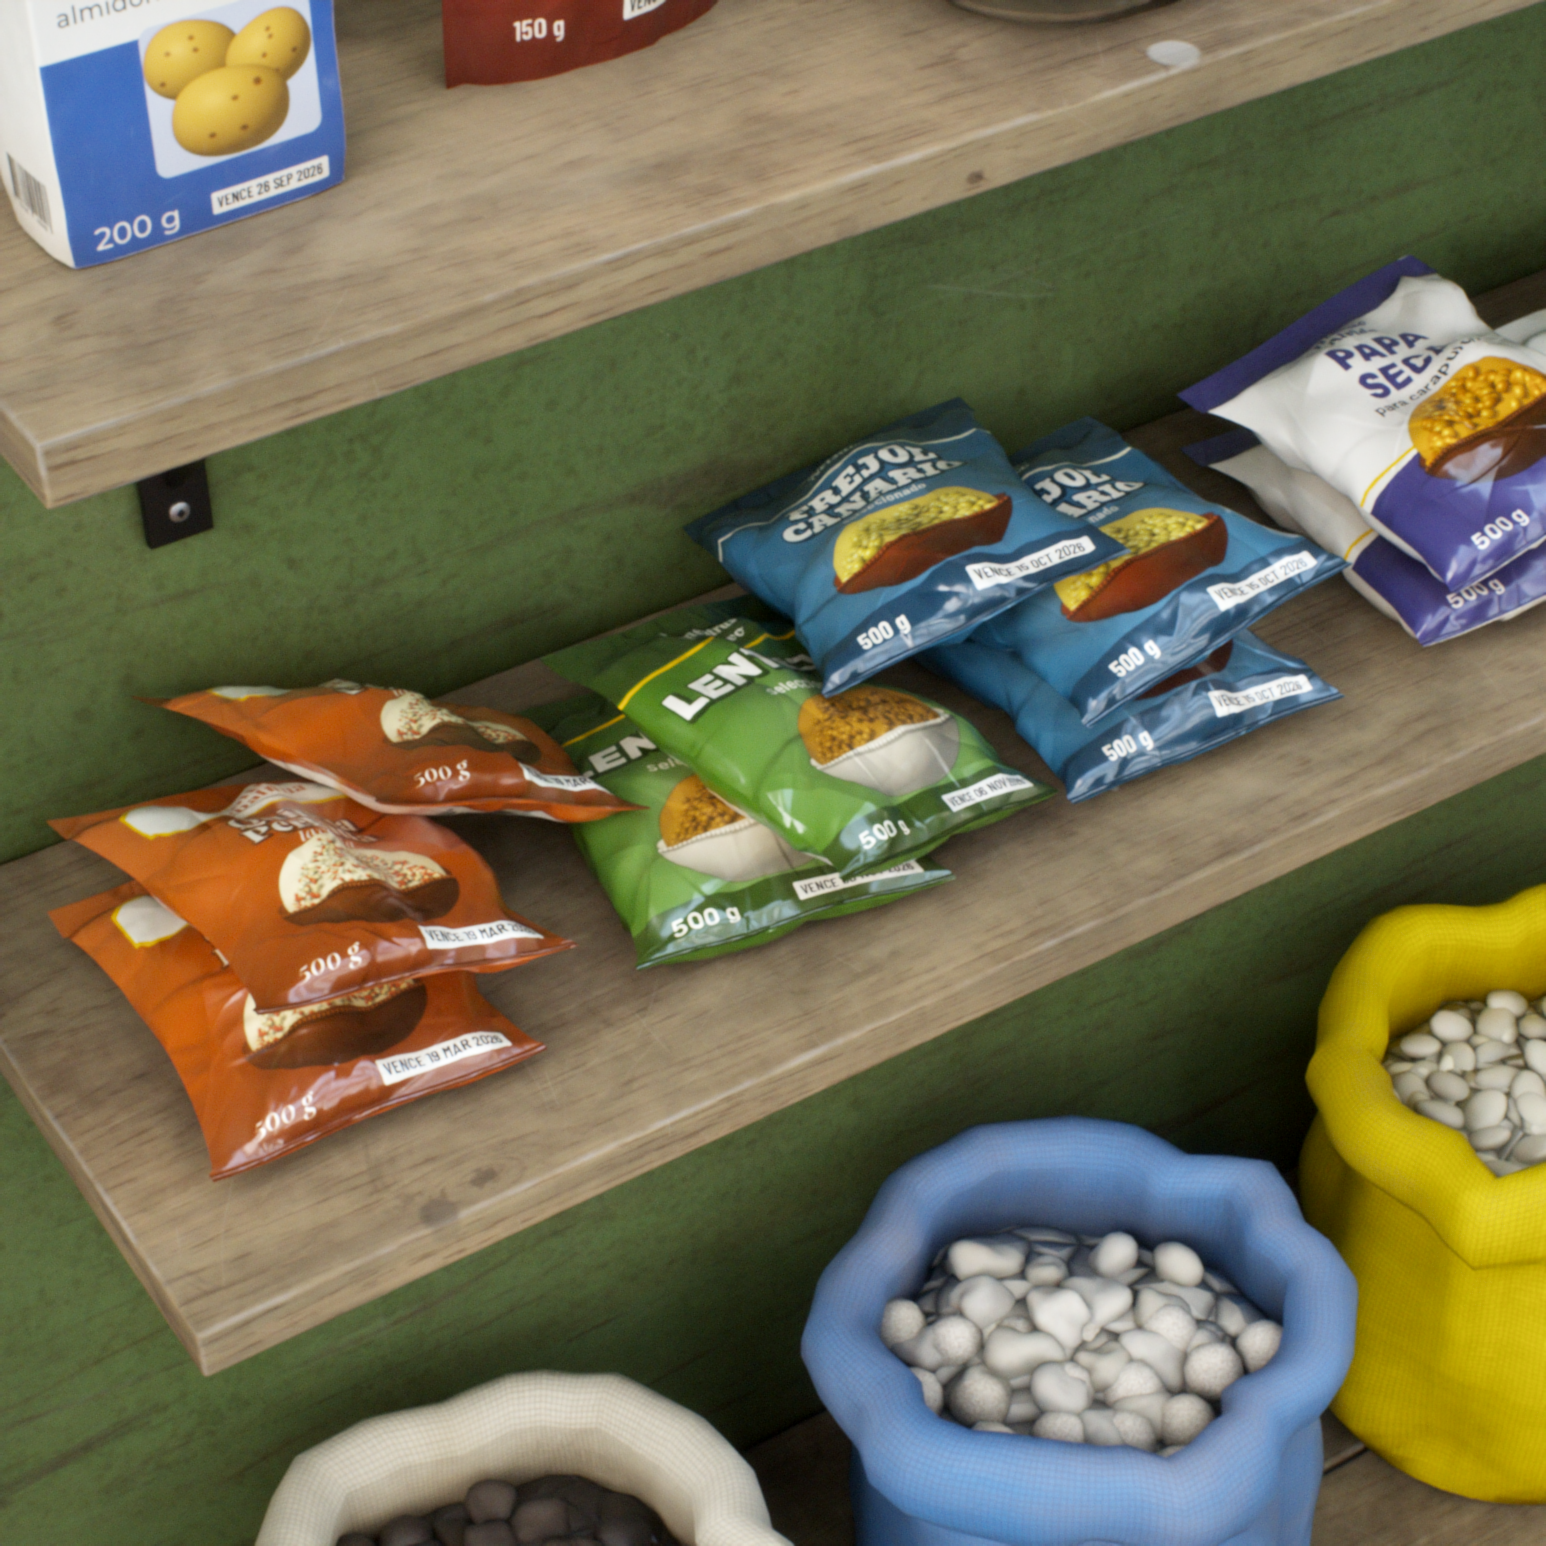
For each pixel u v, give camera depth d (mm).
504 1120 1068
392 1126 1066
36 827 1175
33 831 1175
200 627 1167
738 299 1225
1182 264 1347
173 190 862
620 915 1123
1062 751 1179
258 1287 1013
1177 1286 1457
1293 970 1671
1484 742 1213
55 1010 1111
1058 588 1181
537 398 1197
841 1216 1569
